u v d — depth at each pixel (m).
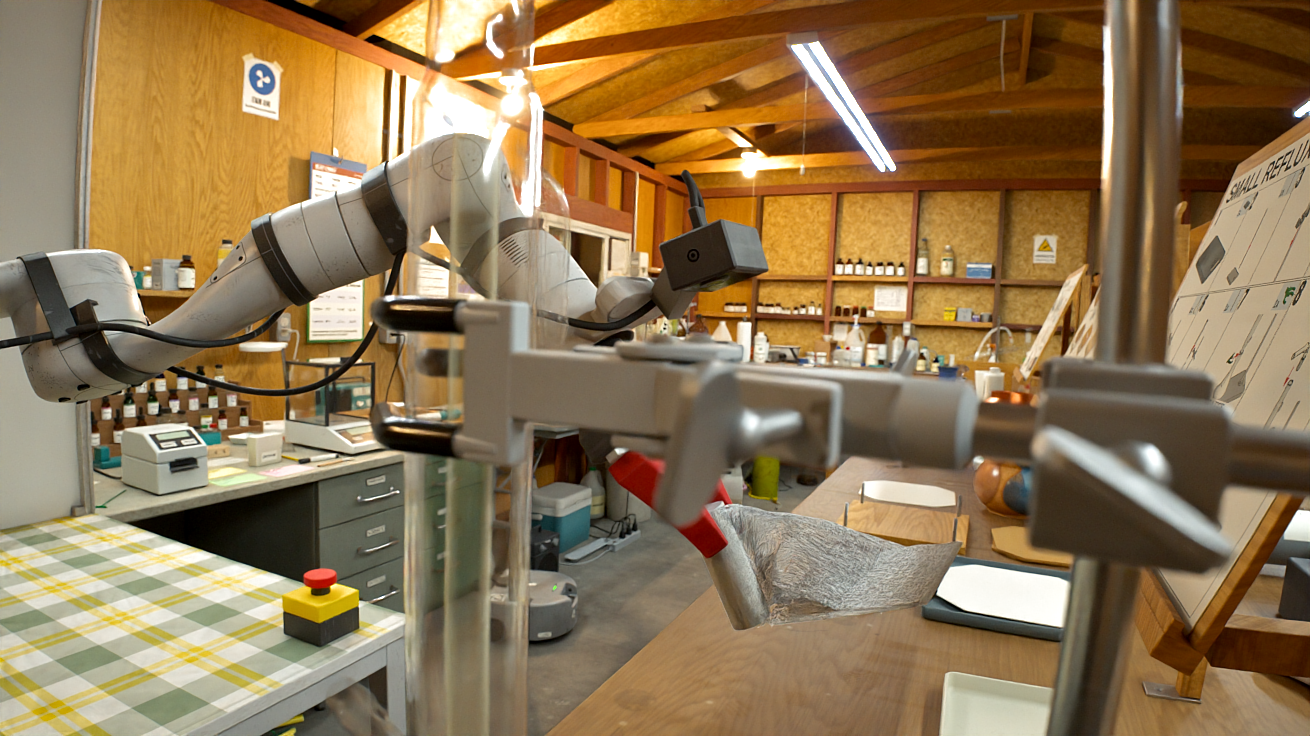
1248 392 0.353
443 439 0.167
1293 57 3.218
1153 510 0.068
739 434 0.101
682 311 0.489
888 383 0.126
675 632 0.761
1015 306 5.098
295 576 2.015
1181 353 0.519
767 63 3.954
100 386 0.494
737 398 0.099
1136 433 0.090
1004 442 0.114
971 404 0.118
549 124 4.067
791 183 5.790
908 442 0.121
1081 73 4.673
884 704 0.623
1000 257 5.046
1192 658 0.278
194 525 2.240
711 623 0.787
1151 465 0.079
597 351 0.181
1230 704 0.594
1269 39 3.170
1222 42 3.388
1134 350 0.119
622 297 0.453
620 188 5.063
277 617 0.928
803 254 5.779
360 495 2.083
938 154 4.624
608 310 0.457
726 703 0.621
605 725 0.580
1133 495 0.069
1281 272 0.379
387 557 2.196
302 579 2.001
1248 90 2.872
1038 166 4.967
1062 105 3.245
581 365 0.151
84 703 0.674
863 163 4.845
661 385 0.142
